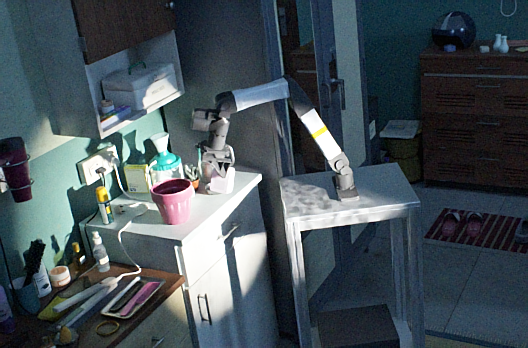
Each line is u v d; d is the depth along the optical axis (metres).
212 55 2.607
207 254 2.431
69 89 2.258
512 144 3.976
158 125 2.845
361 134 3.371
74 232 2.479
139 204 2.556
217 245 2.484
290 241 2.373
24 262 2.289
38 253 2.163
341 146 3.170
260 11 2.437
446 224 3.839
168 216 2.347
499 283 3.319
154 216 2.449
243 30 2.500
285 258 2.852
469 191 4.237
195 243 2.359
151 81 2.500
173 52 2.598
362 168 2.644
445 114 4.073
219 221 2.480
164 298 2.206
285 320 2.997
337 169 2.426
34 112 2.266
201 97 2.712
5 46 2.140
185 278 2.343
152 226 2.379
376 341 2.631
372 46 4.486
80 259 2.386
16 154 2.083
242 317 2.695
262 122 2.627
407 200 2.357
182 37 2.637
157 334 2.217
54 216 2.387
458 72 3.934
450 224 3.835
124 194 2.656
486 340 2.950
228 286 2.579
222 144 2.326
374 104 4.089
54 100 2.312
